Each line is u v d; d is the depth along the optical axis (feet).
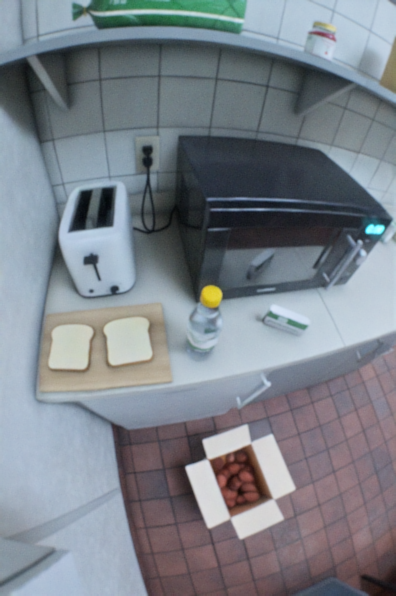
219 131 2.113
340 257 1.901
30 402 1.371
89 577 1.036
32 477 1.076
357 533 2.824
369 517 3.006
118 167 2.207
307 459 3.838
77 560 1.045
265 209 1.350
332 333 2.023
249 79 1.687
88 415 2.584
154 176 2.397
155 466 3.613
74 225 1.641
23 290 1.545
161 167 2.329
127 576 1.705
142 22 0.832
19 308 1.458
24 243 1.589
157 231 2.529
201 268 1.668
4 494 0.753
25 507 0.864
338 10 1.020
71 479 1.604
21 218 1.528
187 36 0.855
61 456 1.585
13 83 1.033
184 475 3.571
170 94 1.716
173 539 2.849
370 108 1.942
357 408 4.473
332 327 2.060
